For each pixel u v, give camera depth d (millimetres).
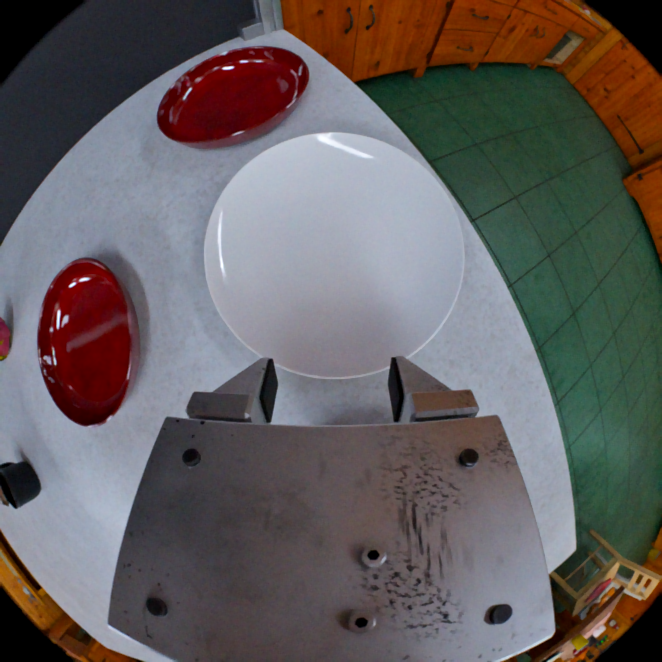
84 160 298
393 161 290
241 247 295
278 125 309
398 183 298
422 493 67
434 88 1032
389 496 68
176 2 146
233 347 310
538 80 1058
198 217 307
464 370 318
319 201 303
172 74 302
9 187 214
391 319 301
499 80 1046
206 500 65
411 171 289
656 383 1099
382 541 57
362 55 752
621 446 1084
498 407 320
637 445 1095
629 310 1078
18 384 295
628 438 1087
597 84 808
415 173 288
